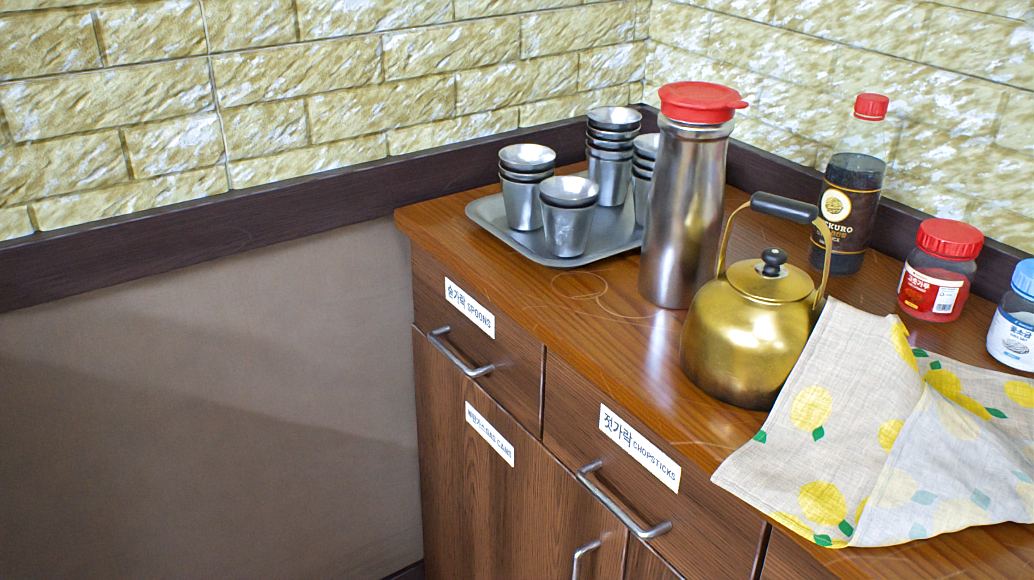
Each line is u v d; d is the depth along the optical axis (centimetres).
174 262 104.3
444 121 121.3
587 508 97.3
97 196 97.8
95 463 112.1
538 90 127.8
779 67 116.2
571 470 98.8
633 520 84.3
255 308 115.9
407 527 153.7
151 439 115.4
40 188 93.7
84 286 99.2
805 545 67.4
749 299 77.1
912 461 68.0
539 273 101.5
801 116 115.4
